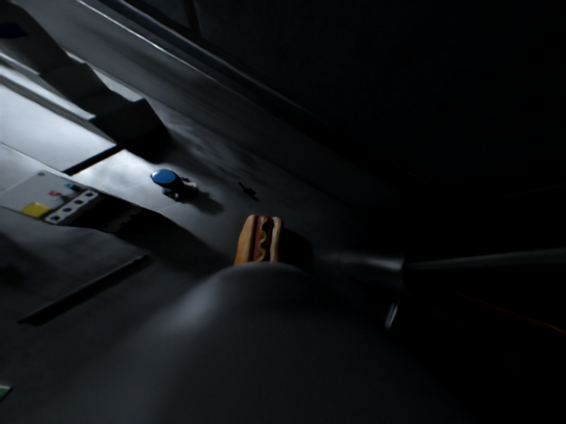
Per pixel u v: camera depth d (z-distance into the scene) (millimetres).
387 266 159
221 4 125
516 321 147
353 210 286
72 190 121
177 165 231
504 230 200
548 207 150
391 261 159
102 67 244
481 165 144
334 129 180
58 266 166
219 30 142
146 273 183
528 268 214
